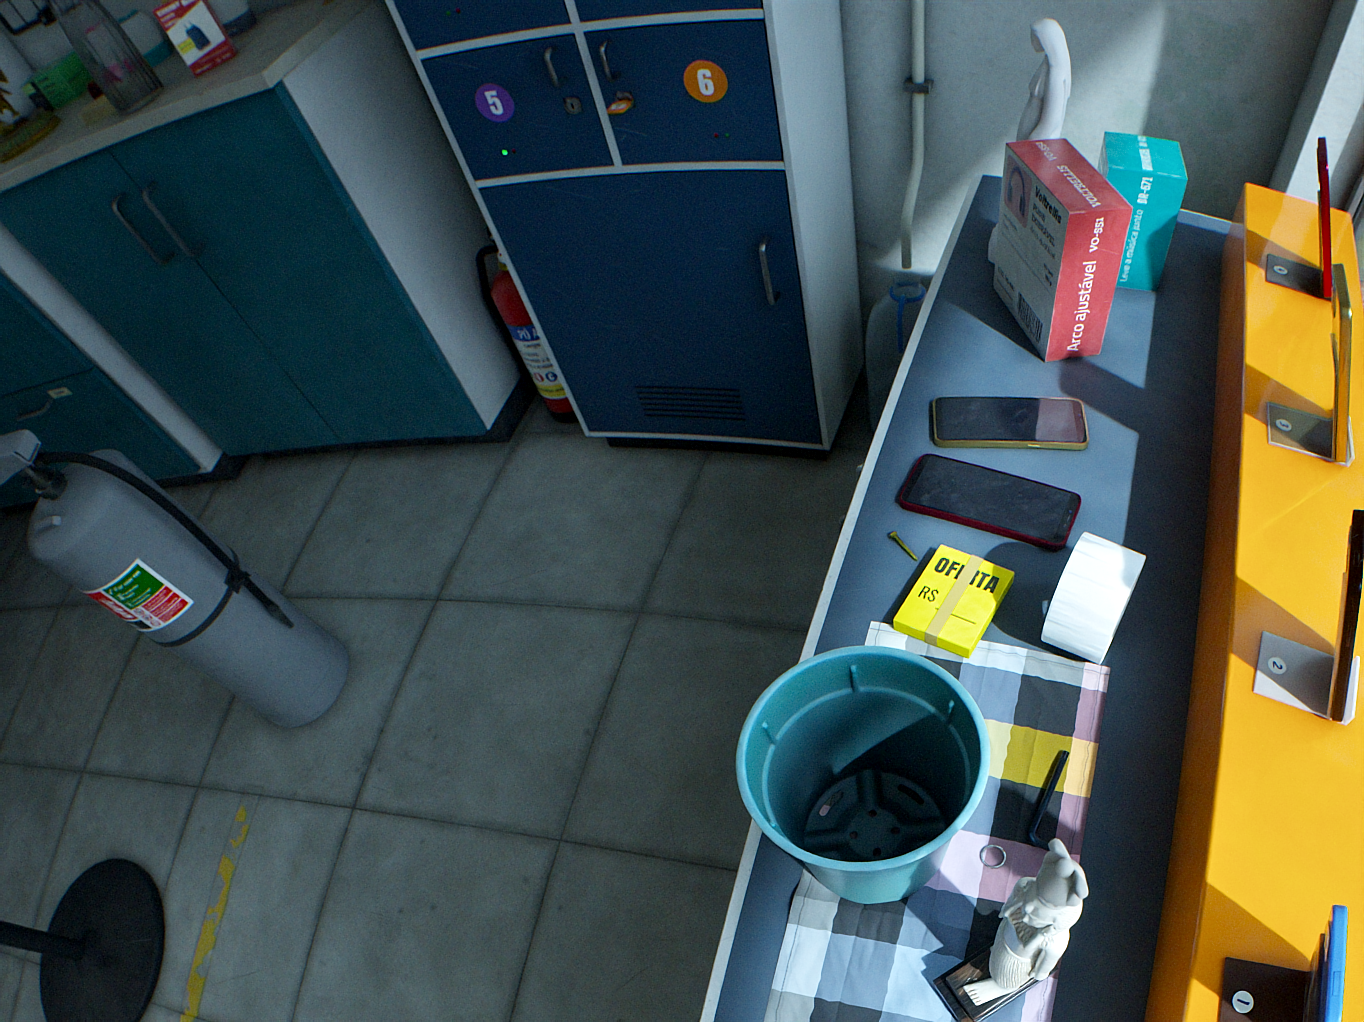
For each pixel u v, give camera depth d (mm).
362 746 1266
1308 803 550
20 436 568
